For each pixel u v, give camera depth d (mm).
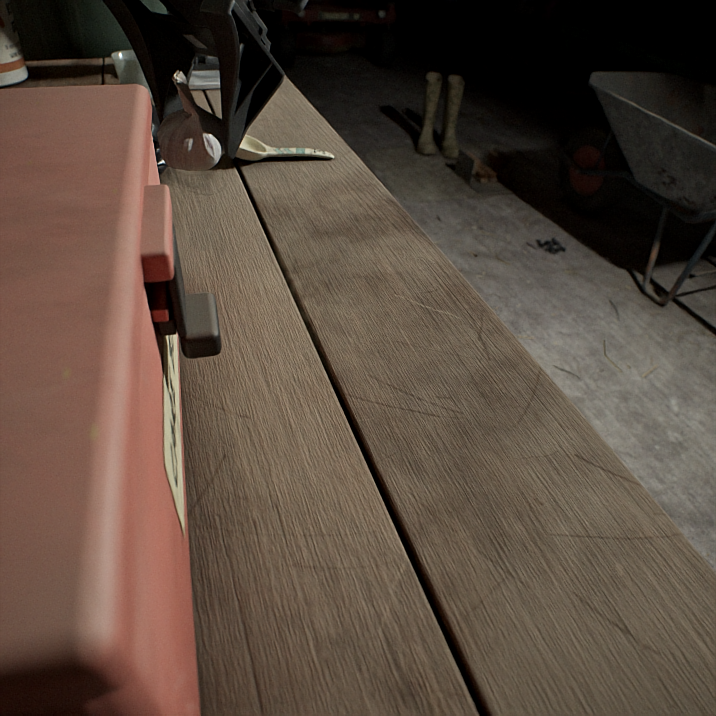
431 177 2812
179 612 179
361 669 212
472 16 7121
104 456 114
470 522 266
